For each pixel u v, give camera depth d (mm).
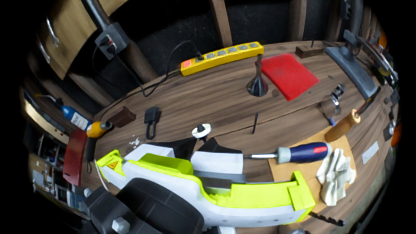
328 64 272
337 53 249
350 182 88
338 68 249
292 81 272
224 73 365
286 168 179
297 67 293
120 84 556
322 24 346
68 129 610
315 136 187
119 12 256
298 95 250
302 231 76
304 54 301
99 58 380
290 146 198
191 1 314
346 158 118
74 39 173
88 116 637
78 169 329
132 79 555
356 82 178
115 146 332
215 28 430
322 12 277
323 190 117
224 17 325
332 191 106
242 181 66
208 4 334
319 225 83
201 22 398
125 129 359
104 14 190
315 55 307
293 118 229
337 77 235
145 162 58
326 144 140
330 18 277
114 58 418
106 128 348
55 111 408
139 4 266
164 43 445
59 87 335
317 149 143
